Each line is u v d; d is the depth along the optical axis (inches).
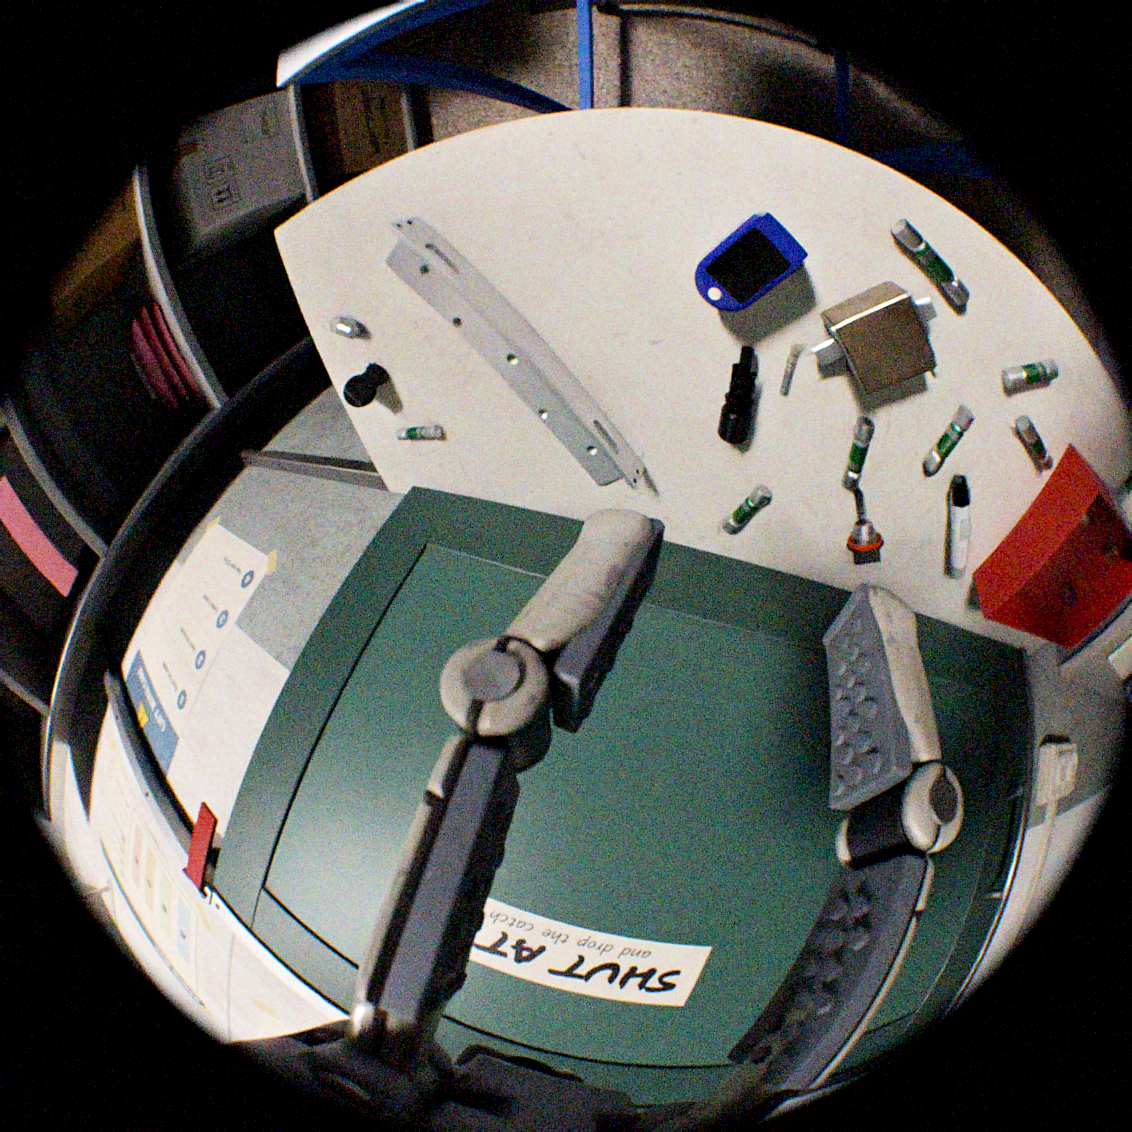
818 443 7.62
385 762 9.15
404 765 9.12
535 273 6.66
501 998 4.77
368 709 10.12
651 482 11.12
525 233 5.80
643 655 10.74
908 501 7.34
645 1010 4.31
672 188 4.12
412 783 8.81
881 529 8.57
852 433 6.89
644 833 7.80
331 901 6.24
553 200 4.97
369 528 15.99
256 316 23.64
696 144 3.07
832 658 2.04
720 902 6.30
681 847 7.45
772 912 5.75
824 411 6.86
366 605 12.18
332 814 8.05
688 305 6.28
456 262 6.39
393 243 6.35
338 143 11.46
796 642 10.27
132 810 6.01
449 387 10.47
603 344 7.84
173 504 21.53
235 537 16.93
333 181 15.85
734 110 10.79
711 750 8.92
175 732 9.69
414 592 12.56
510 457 12.37
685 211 4.48
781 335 5.93
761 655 10.34
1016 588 4.95
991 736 6.42
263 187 9.20
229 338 21.79
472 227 5.83
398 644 11.42
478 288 6.80
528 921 6.44
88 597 8.44
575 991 4.95
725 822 7.68
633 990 4.85
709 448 9.26
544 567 12.60
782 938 5.10
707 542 12.39
